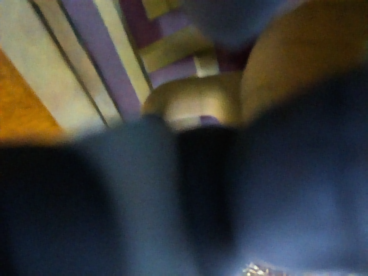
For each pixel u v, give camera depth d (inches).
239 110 4.01
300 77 2.69
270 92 3.11
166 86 4.42
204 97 4.39
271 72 3.19
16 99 11.74
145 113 4.16
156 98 4.30
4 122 12.41
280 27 3.28
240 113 3.98
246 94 3.81
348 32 2.41
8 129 12.73
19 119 12.49
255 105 3.43
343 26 2.48
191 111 4.57
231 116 3.98
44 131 13.31
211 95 4.35
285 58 3.00
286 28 3.16
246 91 3.83
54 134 13.58
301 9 3.06
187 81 4.44
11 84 11.20
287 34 3.11
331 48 2.48
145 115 4.05
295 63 2.83
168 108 4.36
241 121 3.90
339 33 2.48
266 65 3.34
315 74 2.53
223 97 4.22
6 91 11.36
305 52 2.75
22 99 11.81
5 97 11.54
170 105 4.37
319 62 2.53
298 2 3.17
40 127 13.09
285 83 2.88
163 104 4.28
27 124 12.79
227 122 4.00
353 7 2.51
